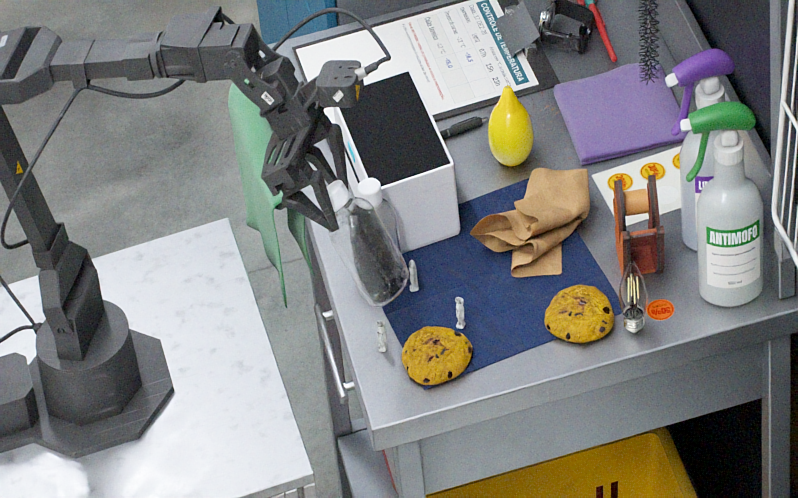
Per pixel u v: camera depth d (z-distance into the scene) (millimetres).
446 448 2888
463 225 3033
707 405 2957
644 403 2929
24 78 2745
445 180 2963
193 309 3149
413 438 2811
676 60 3224
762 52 2884
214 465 2934
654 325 2862
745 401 2969
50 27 4970
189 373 3060
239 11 4933
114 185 4561
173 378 3056
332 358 3019
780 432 2980
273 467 2921
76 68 2745
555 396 2831
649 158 3088
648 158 3089
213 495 2897
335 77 2681
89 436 2982
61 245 2939
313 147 2807
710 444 3524
